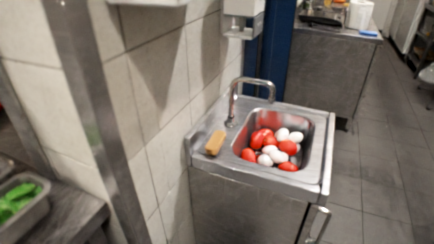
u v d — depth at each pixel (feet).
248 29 2.605
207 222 2.810
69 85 1.182
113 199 1.640
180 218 2.591
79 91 1.173
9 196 1.457
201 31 2.116
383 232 4.612
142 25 1.420
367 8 6.042
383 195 5.360
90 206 1.669
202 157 2.301
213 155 2.327
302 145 3.017
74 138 1.446
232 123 2.729
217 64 2.610
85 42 1.083
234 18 2.774
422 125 7.607
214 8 2.244
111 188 1.565
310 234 4.640
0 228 1.272
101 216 1.681
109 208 1.770
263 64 7.022
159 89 1.734
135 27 1.371
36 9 1.017
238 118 2.878
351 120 7.055
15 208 1.414
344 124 7.664
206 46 2.273
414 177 5.779
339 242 4.482
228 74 2.999
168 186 2.182
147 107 1.651
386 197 5.311
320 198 1.978
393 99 9.014
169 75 1.813
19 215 1.347
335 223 4.820
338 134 7.242
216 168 2.269
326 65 6.524
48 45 1.107
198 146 2.446
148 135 1.731
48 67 1.198
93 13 1.095
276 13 6.174
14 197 1.447
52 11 0.973
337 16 6.800
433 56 10.841
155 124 1.784
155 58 1.610
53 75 1.210
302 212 2.139
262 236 2.548
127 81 1.415
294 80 7.094
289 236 2.380
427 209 5.004
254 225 2.500
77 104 1.236
